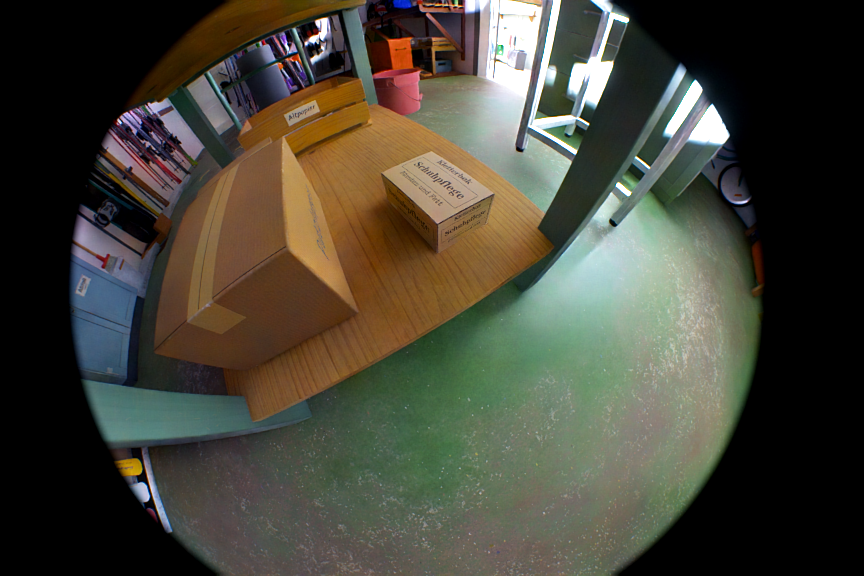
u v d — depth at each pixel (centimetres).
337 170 45.4
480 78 140.1
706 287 38.7
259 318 18.7
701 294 38.3
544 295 47.5
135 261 76.6
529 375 40.5
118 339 38.7
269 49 37.2
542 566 17.7
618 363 37.6
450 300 29.2
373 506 30.9
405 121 54.7
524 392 39.2
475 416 38.4
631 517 17.4
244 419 22.3
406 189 29.4
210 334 15.7
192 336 14.1
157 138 97.7
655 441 25.6
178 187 127.4
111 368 29.6
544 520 24.7
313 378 26.2
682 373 30.6
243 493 30.0
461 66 148.3
